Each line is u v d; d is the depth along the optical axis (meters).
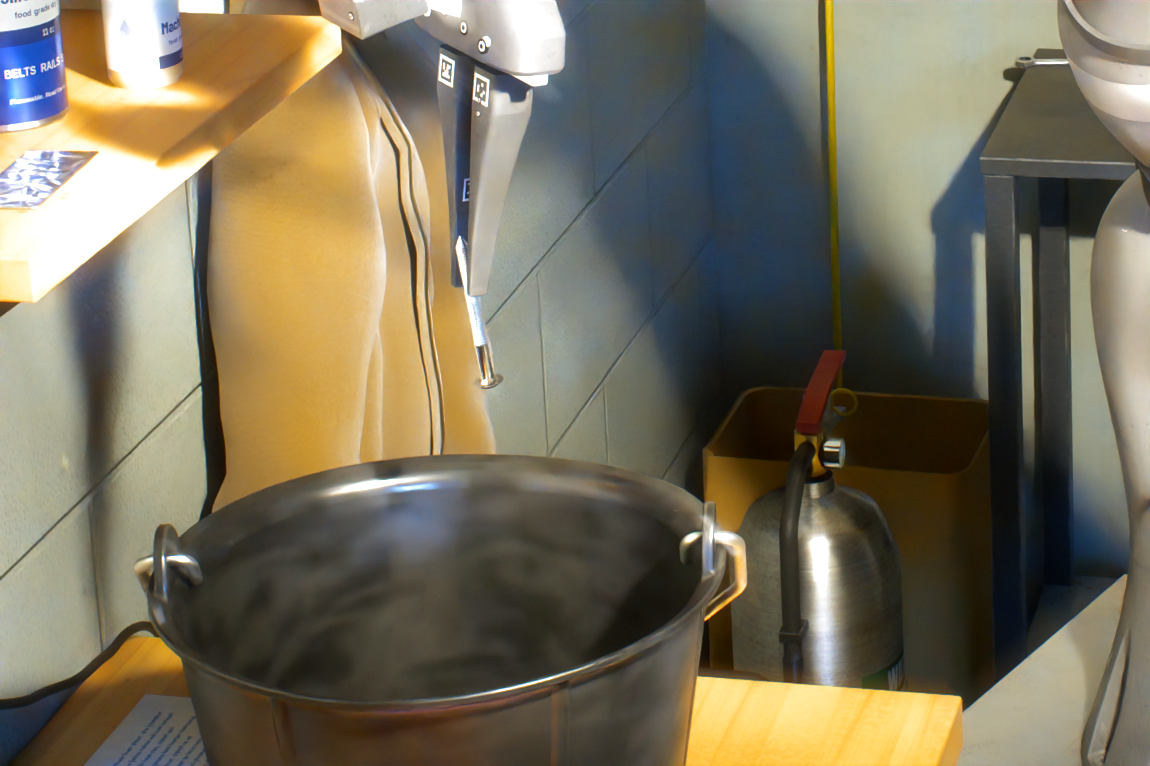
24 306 2.176
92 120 1.953
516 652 1.942
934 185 3.914
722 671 3.036
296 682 1.902
